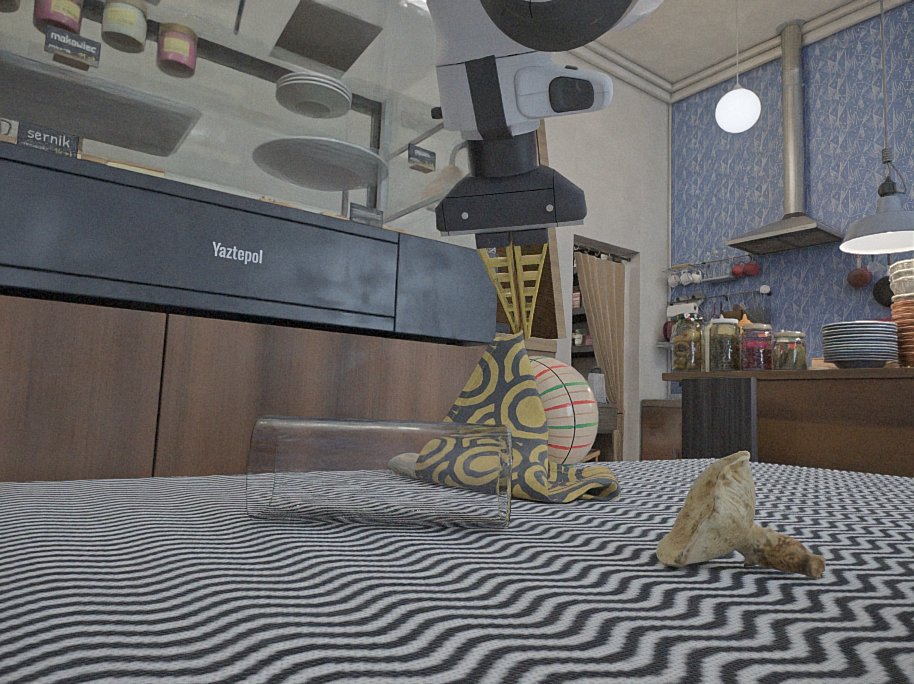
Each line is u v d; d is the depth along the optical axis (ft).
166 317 2.396
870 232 7.020
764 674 0.537
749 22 14.310
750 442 7.043
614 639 0.606
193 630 0.585
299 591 0.717
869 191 13.095
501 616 0.659
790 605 0.740
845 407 6.835
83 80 2.739
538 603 0.708
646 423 15.692
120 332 2.266
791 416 7.298
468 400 1.795
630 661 0.554
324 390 2.722
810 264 13.938
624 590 0.774
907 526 1.347
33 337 2.110
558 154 14.703
